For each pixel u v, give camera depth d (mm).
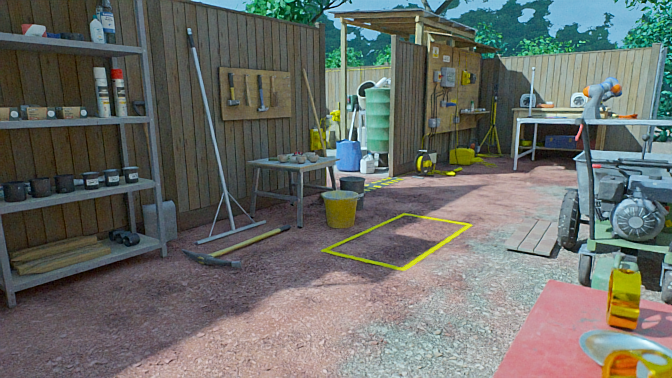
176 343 1886
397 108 5739
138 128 3102
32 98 2557
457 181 5569
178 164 3401
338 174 6160
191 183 3521
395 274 2609
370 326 2011
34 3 2510
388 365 1716
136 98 3065
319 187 4007
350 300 2273
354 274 2612
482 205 4289
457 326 2008
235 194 3921
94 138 2866
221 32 3582
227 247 3110
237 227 3608
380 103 6099
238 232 3470
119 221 3071
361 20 7473
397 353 1798
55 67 2636
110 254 2668
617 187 2307
